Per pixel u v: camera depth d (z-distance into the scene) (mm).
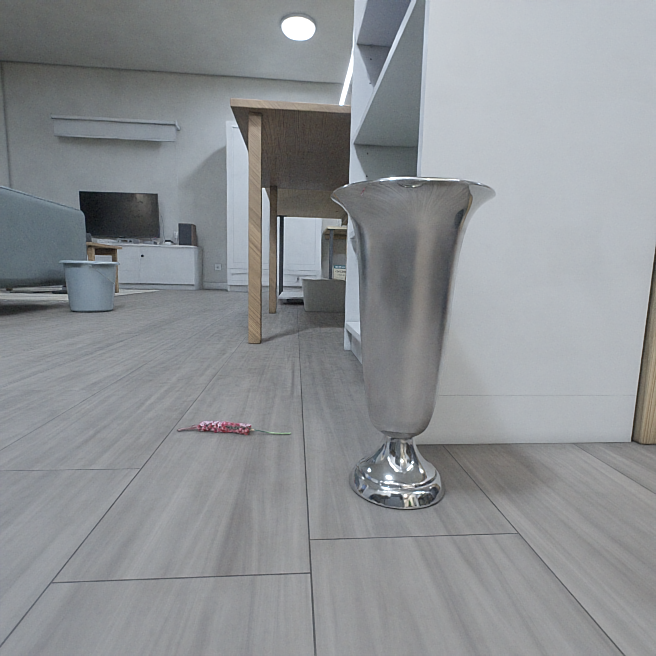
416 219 355
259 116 1223
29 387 770
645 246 542
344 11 3860
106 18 4061
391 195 348
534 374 552
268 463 486
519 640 256
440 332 389
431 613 275
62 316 1926
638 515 397
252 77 5206
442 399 546
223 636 253
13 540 337
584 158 519
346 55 4630
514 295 535
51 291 3881
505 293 534
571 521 384
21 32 4340
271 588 293
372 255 383
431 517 385
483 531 365
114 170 5221
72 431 566
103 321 1779
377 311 388
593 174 523
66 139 5127
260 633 256
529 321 542
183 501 401
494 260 527
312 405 706
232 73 5115
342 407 699
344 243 5588
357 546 341
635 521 387
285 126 1334
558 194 522
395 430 408
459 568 318
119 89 5103
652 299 553
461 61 491
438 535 358
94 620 262
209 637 252
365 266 395
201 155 5286
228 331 1571
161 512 382
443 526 371
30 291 3794
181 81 5151
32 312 2066
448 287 385
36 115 5063
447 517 385
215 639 251
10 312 2040
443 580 305
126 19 4069
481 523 377
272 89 5254
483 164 509
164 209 5334
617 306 549
